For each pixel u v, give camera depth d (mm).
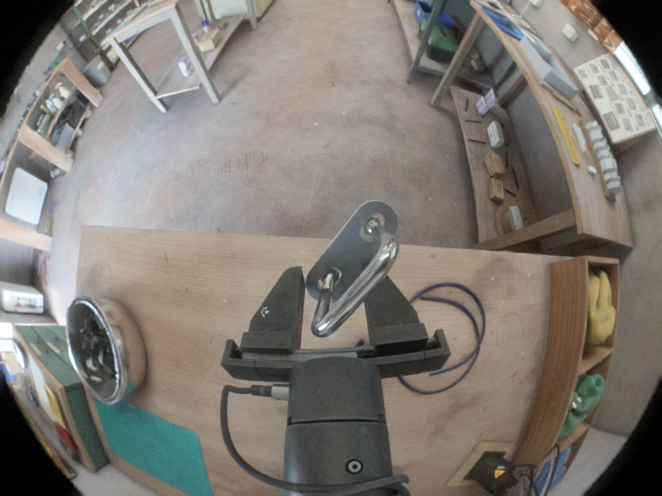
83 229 370
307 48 1486
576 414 219
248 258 376
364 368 120
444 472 303
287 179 1256
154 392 318
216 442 307
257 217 1213
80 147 1296
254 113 1338
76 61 907
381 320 157
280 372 136
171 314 352
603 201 378
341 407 98
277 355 141
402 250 387
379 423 97
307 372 118
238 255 376
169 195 1222
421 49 1109
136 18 490
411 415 334
